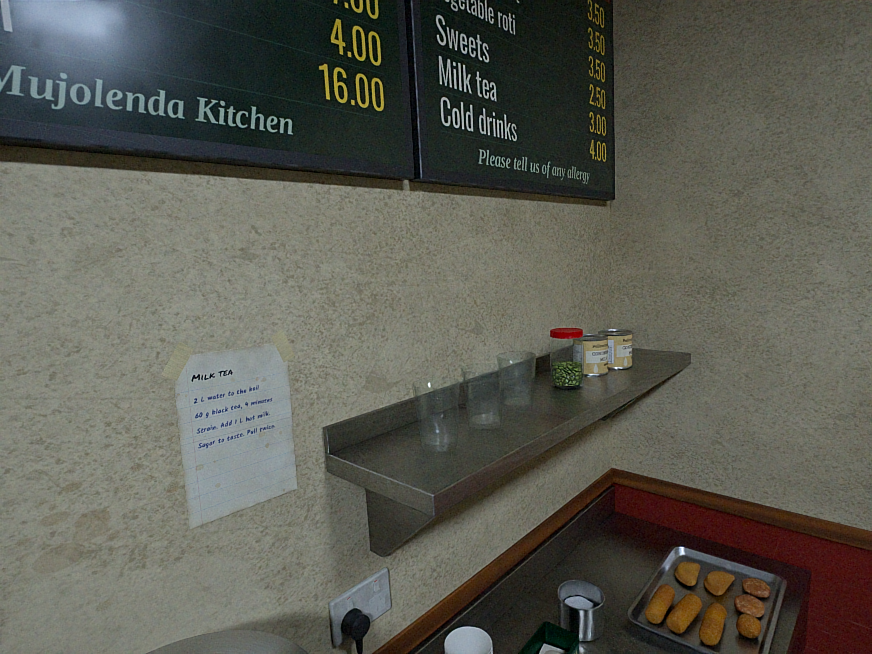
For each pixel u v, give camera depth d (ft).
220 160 1.914
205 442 2.008
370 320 2.598
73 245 1.652
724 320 4.052
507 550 3.627
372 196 2.560
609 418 4.807
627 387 3.271
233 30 1.892
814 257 3.588
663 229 4.275
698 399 4.275
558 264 3.944
